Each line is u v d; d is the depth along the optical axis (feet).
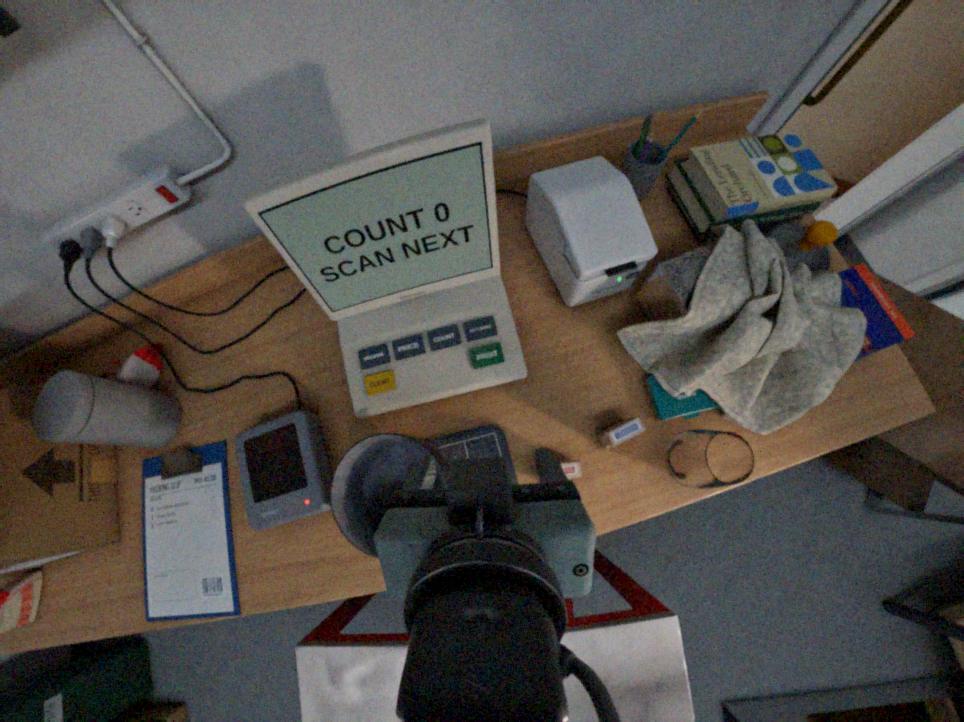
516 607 0.328
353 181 0.995
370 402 1.672
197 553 1.681
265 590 1.602
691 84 1.612
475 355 1.619
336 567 1.586
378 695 1.323
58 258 1.552
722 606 3.657
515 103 1.558
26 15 0.762
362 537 1.227
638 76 1.523
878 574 3.440
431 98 1.437
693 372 1.397
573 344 1.685
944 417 2.538
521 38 1.257
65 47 0.858
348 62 1.195
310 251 1.206
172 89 1.080
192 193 1.517
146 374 1.928
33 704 3.015
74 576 1.769
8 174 1.114
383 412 1.705
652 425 1.542
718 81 1.616
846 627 3.369
